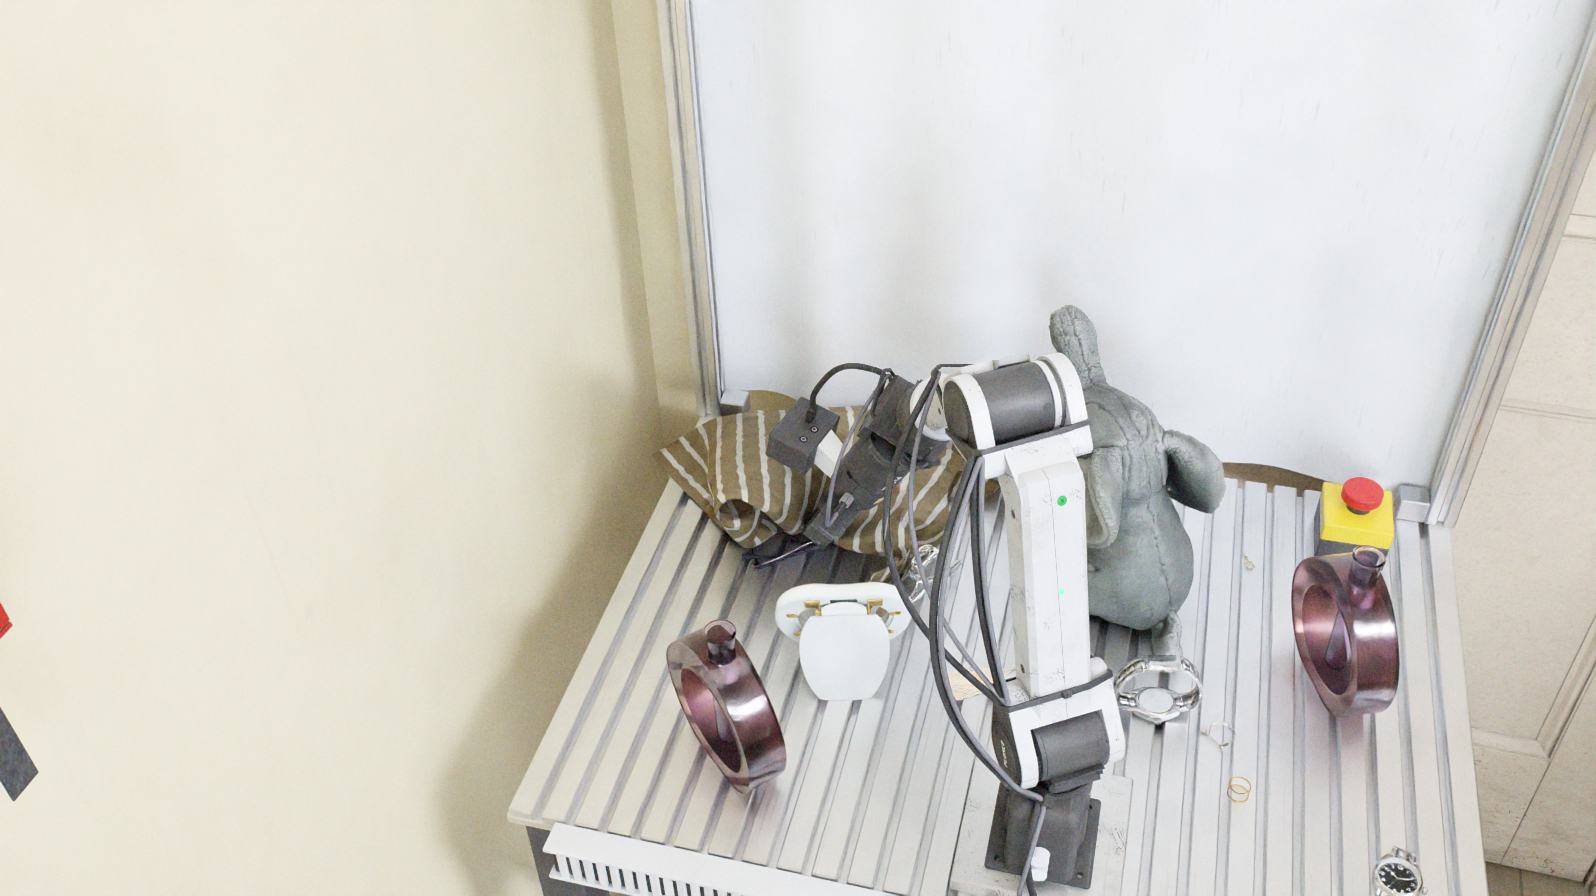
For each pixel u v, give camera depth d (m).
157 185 0.931
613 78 1.608
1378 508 1.511
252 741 1.139
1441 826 1.284
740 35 1.471
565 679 1.767
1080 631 1.135
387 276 1.218
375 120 1.162
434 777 1.462
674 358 1.872
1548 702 1.844
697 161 1.508
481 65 1.314
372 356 1.216
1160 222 1.462
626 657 1.457
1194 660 1.436
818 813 1.313
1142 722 1.378
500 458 1.487
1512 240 1.377
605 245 1.664
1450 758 1.338
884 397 1.356
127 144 0.900
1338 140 1.377
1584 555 1.687
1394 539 1.569
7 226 0.820
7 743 0.832
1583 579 1.709
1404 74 1.316
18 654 0.882
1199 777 1.330
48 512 0.886
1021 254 1.553
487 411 1.441
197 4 0.940
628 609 1.508
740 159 1.566
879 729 1.391
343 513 1.212
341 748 1.273
